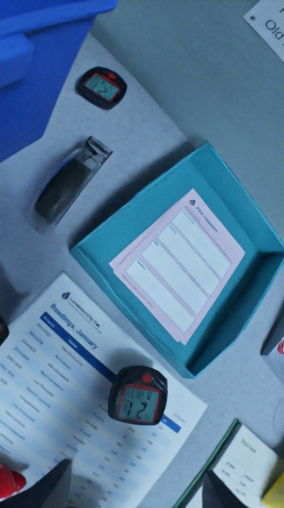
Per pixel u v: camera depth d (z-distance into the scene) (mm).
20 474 191
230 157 387
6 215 257
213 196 378
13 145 249
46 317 252
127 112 354
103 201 308
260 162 363
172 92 376
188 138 410
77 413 242
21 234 260
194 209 354
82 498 218
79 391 248
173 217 335
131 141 345
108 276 284
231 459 289
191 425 290
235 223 385
